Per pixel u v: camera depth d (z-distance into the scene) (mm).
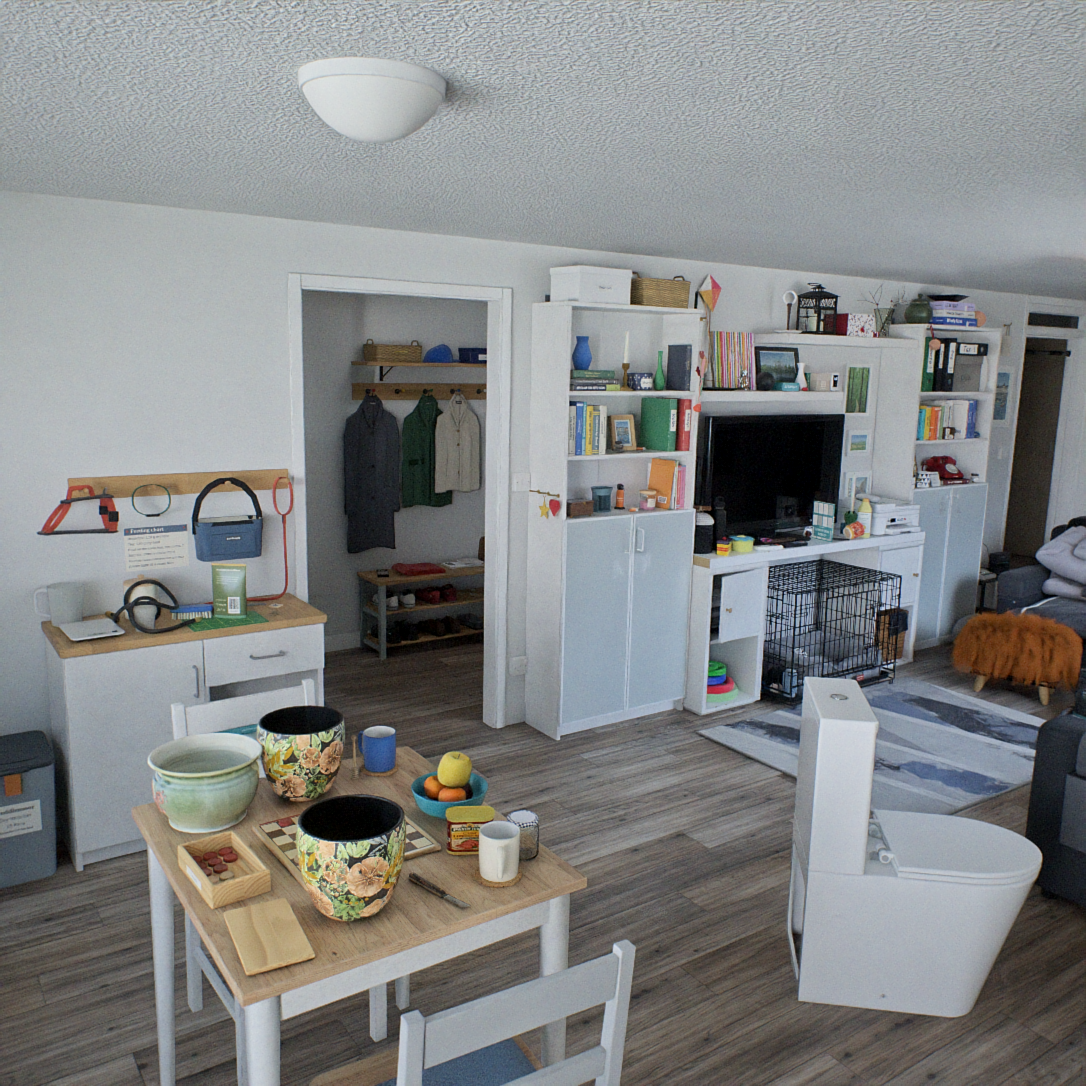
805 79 1802
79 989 2741
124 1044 2527
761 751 4509
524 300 4460
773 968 2908
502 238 4256
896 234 3851
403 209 3488
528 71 1791
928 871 2637
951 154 2401
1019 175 2640
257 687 4001
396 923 1793
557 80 1844
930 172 2626
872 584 5617
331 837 1891
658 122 2148
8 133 2402
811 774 2714
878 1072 2487
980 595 6991
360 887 1736
